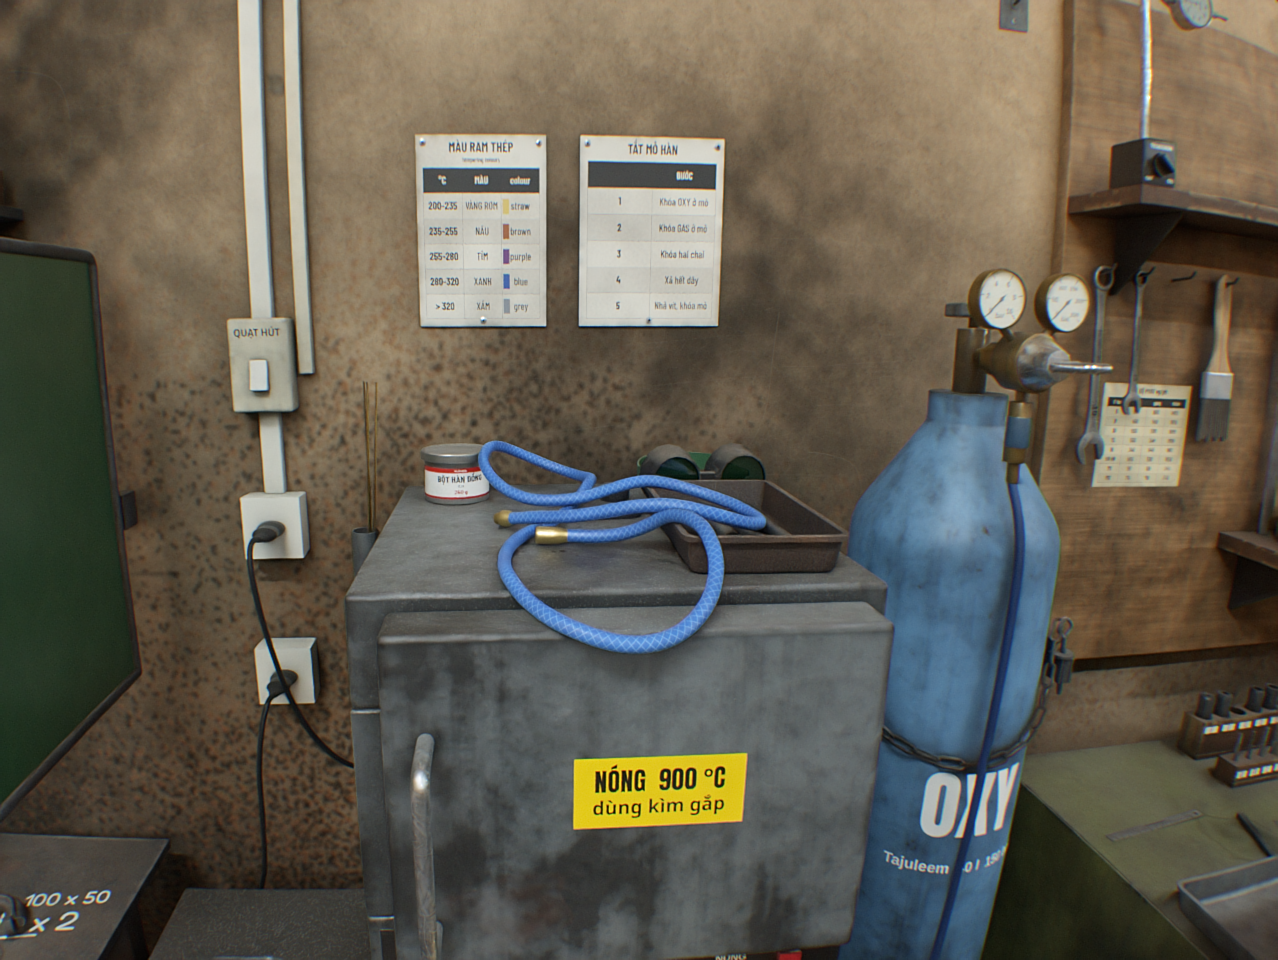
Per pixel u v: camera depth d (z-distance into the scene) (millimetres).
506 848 519
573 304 896
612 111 850
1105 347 916
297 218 843
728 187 876
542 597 532
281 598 956
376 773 555
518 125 848
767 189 879
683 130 859
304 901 902
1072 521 967
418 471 930
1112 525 972
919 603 739
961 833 767
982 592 710
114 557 872
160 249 854
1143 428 943
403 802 506
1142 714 1077
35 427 711
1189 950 678
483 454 761
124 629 893
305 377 897
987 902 809
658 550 626
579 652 489
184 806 1014
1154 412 939
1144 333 915
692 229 881
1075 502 961
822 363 929
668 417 933
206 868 1037
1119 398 932
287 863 1042
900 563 749
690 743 509
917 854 784
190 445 906
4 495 660
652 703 501
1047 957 906
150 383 887
